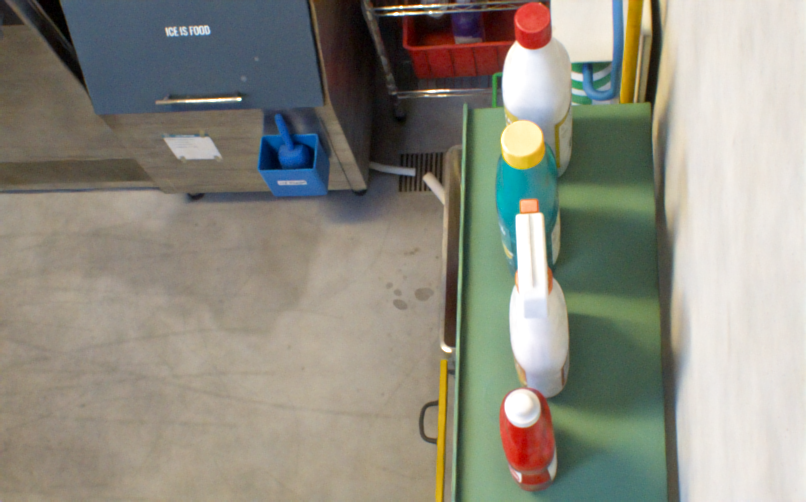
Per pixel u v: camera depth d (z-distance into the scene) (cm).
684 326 99.2
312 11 232.9
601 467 106.7
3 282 309.9
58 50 245.2
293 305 293.3
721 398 75.1
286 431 279.7
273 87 243.1
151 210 311.8
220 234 305.3
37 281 308.4
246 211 306.9
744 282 64.5
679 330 103.9
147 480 280.2
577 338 112.2
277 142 265.5
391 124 310.8
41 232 314.6
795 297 49.9
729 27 69.3
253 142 267.2
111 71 245.6
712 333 79.5
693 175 90.6
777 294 54.2
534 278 87.1
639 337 111.2
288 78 241.2
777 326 54.3
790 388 51.3
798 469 49.6
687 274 96.2
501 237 109.4
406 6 257.8
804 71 47.4
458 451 109.5
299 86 242.2
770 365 56.4
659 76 123.4
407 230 296.9
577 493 106.0
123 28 238.4
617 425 108.0
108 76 246.5
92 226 312.7
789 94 50.7
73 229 313.3
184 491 277.6
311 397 282.3
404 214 298.9
